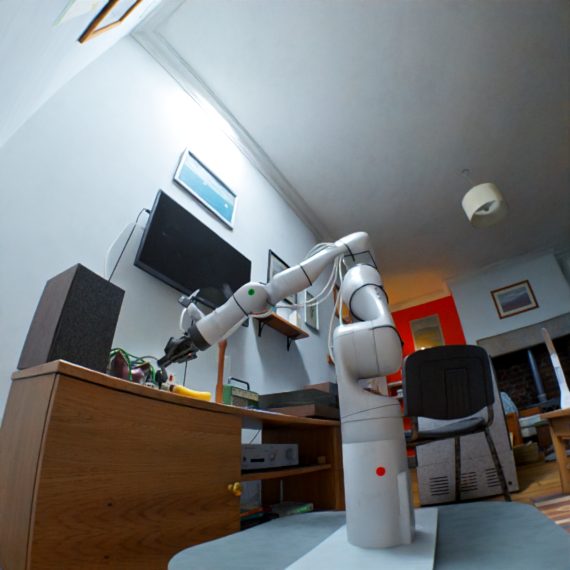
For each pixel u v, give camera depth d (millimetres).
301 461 1122
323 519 468
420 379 1124
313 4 1501
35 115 891
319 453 1227
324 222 3307
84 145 1085
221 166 2040
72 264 932
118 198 1194
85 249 995
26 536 278
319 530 398
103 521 375
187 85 1890
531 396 3309
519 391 3441
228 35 1667
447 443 1508
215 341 773
